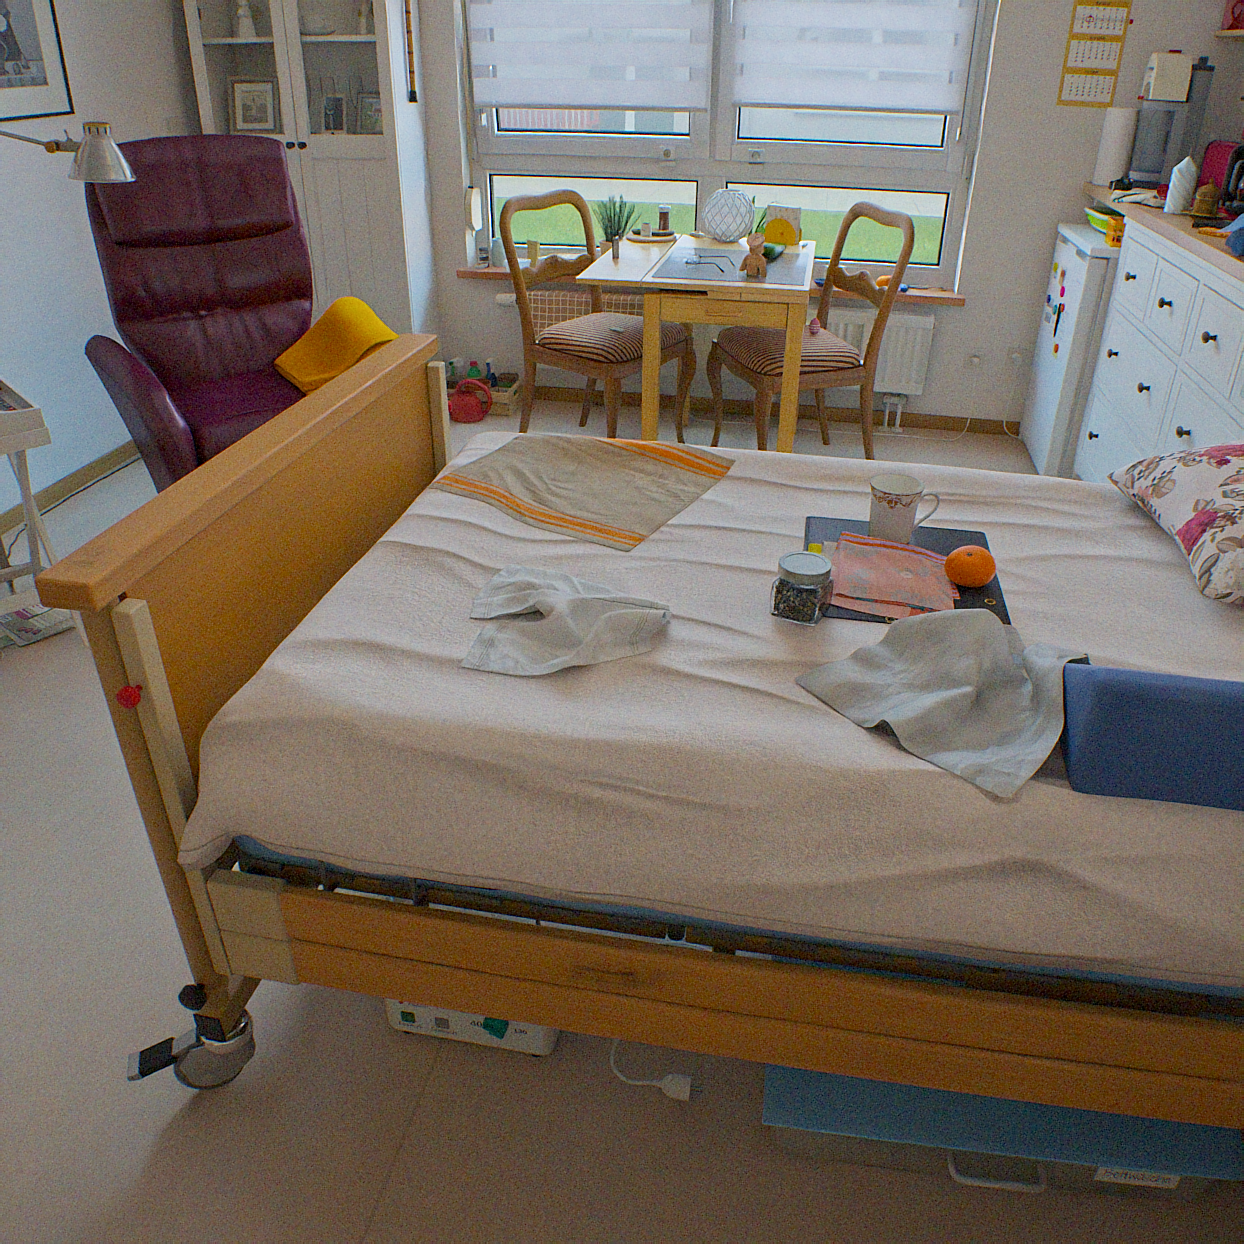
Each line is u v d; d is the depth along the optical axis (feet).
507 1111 4.705
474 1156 4.500
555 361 11.276
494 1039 4.908
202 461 8.609
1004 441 13.036
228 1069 4.668
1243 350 6.931
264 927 4.055
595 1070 4.911
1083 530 5.213
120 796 6.635
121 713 3.630
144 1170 4.378
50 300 10.519
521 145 12.899
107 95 10.951
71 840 6.249
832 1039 3.773
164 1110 4.646
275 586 4.557
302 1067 4.883
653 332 10.028
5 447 7.182
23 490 7.793
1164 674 3.096
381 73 11.489
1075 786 3.258
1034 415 12.159
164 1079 4.792
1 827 6.332
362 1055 4.955
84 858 6.113
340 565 5.206
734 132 12.394
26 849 6.164
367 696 3.652
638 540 5.019
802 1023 3.793
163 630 3.745
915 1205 4.315
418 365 5.907
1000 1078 3.718
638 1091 4.812
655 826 3.366
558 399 14.163
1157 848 3.112
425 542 4.802
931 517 5.327
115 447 11.870
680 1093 4.718
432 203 13.167
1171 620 4.394
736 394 13.704
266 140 9.554
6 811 6.468
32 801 6.564
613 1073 4.897
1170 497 4.930
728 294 9.677
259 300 10.030
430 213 13.133
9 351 10.035
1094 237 10.779
